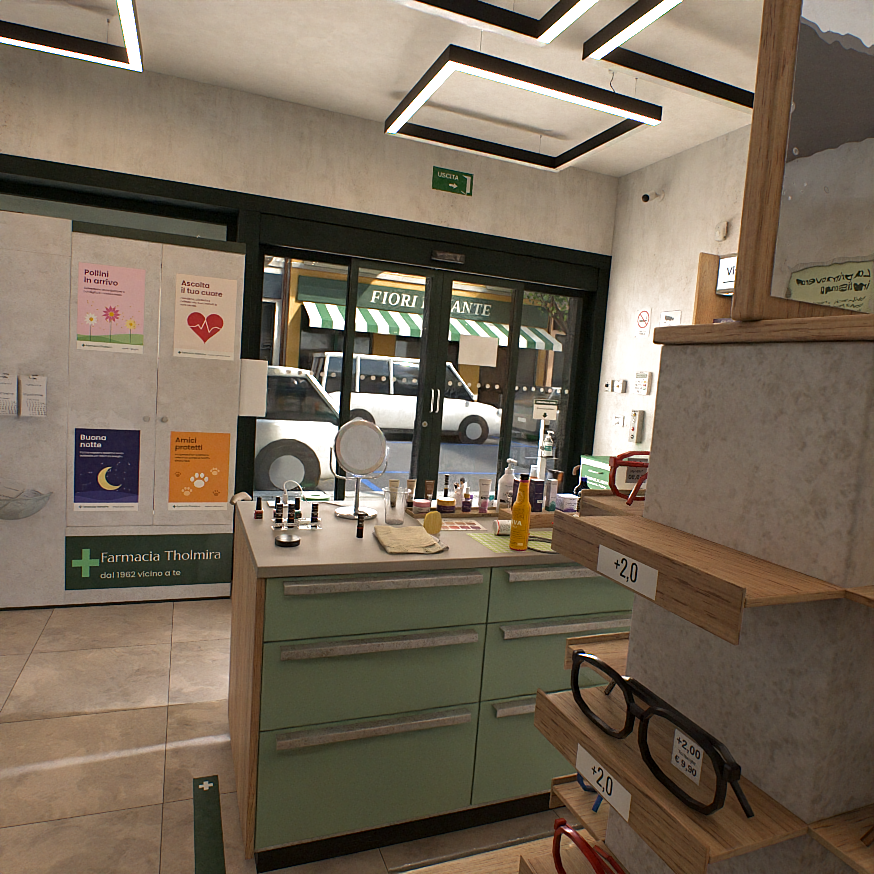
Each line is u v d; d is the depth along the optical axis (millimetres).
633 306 4518
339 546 1757
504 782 1892
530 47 2970
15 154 3311
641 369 4416
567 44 2917
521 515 1833
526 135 4052
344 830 1711
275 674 1587
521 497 1838
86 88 3395
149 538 3463
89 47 2933
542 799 2030
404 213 4143
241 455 3928
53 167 3373
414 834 1865
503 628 1806
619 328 4658
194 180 3652
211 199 3688
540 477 4704
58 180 3389
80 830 1793
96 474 3328
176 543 3519
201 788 2021
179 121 3586
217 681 2714
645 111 3173
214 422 3523
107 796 1945
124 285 3273
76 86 3377
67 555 3319
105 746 2195
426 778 1788
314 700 1634
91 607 3385
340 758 1681
